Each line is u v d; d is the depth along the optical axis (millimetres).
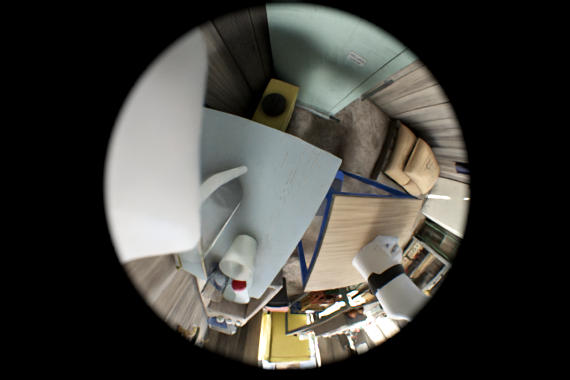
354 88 396
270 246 262
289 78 524
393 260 220
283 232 250
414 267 1261
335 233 283
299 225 246
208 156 199
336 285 373
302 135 982
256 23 176
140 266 135
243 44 216
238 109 467
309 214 239
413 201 270
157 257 211
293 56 339
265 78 531
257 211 234
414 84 376
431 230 1247
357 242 299
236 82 334
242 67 301
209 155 198
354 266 324
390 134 912
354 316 580
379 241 297
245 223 242
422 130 696
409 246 1408
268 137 194
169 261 276
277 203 229
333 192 278
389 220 283
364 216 272
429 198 1160
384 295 162
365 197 258
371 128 958
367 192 1156
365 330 1225
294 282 1590
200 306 632
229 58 221
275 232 250
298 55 325
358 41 163
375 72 248
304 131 972
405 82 419
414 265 1284
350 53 223
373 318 1092
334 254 308
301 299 1494
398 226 295
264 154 202
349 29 136
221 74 242
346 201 257
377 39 124
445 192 881
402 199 265
